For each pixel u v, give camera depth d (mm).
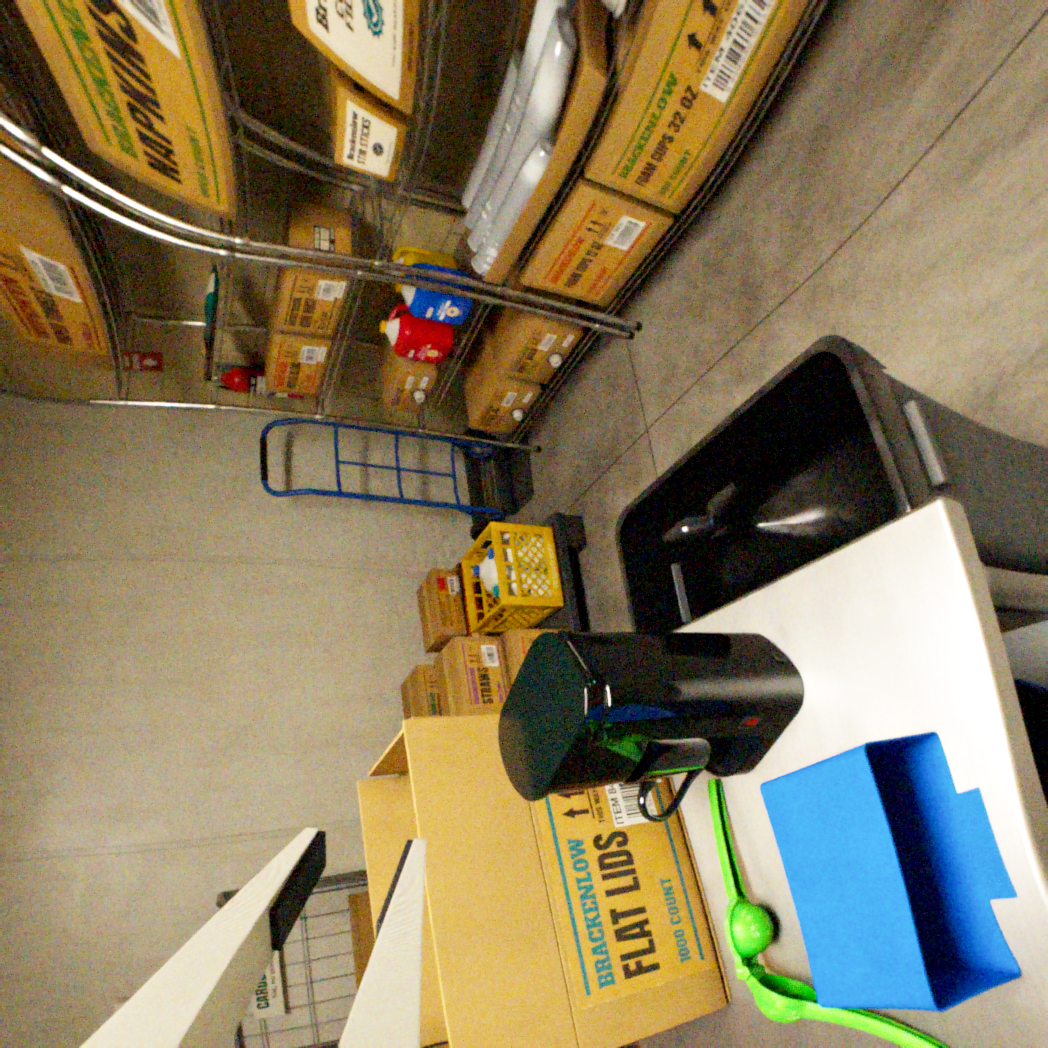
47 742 2256
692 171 1538
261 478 2623
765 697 550
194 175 1419
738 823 653
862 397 672
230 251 1562
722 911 678
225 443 2841
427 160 1810
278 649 2730
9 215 1528
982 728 422
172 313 2223
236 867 2458
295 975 2453
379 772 836
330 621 2858
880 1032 471
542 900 620
